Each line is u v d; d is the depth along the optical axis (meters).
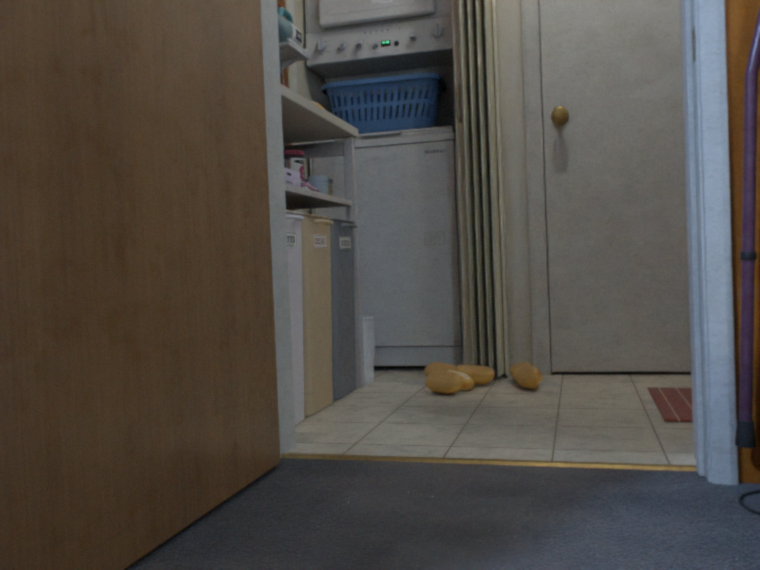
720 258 1.309
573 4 2.594
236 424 1.356
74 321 0.930
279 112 1.710
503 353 2.625
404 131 2.871
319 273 2.154
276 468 1.546
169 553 1.097
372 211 2.895
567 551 1.045
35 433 0.858
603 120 2.581
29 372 0.852
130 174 1.058
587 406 2.064
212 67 1.310
